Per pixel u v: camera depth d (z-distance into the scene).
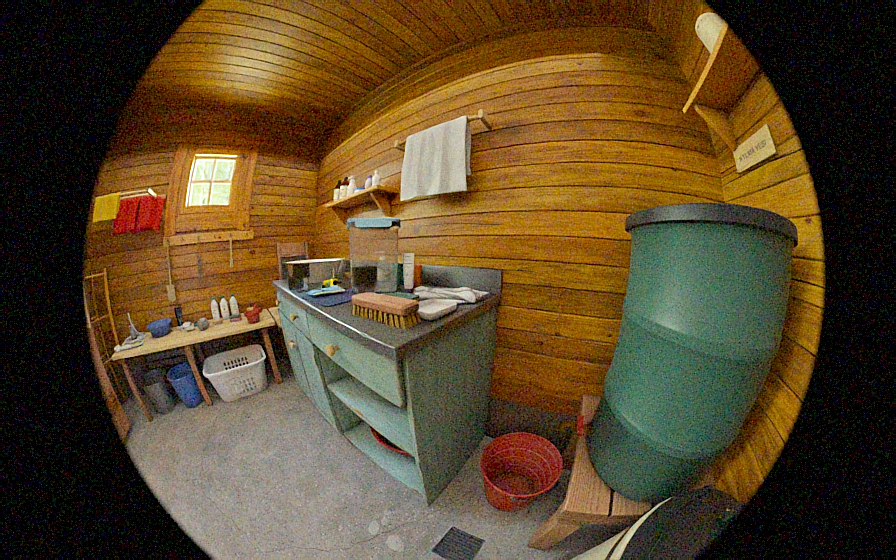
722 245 0.129
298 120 1.261
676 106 0.301
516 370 0.813
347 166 1.331
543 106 0.612
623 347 0.358
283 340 1.454
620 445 0.263
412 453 0.454
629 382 0.301
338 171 1.410
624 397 0.303
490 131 0.754
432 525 0.410
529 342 0.773
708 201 0.327
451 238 0.912
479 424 0.821
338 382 0.747
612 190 0.547
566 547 0.226
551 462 0.543
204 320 0.712
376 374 0.432
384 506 0.473
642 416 0.237
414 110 0.946
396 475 0.578
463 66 0.750
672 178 0.406
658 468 0.155
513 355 0.814
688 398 0.157
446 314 0.536
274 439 0.633
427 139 0.804
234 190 0.980
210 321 0.845
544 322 0.734
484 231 0.826
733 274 0.113
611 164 0.530
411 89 0.942
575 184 0.615
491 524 0.410
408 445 0.482
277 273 1.441
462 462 0.715
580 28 0.387
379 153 1.124
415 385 0.420
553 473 0.491
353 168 1.286
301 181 1.516
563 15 0.386
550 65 0.541
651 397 0.231
